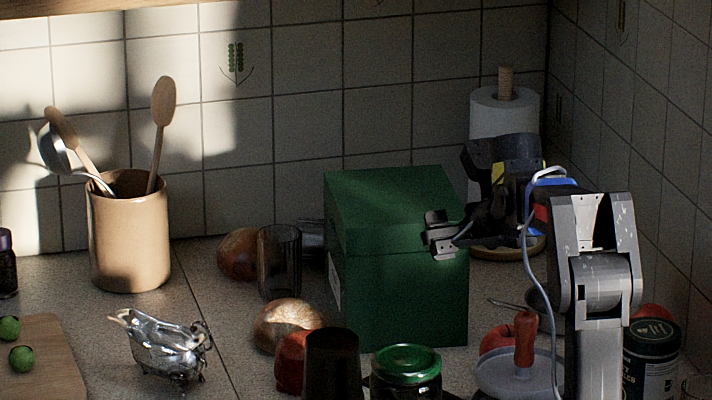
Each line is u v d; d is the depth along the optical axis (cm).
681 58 243.0
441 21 284.8
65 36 270.0
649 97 254.6
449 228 223.4
